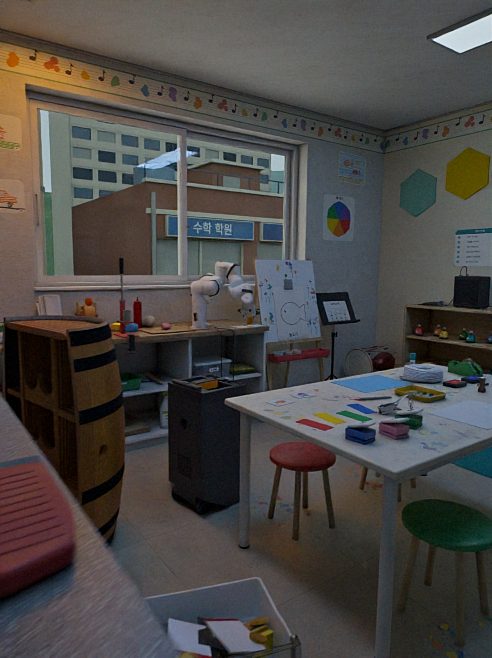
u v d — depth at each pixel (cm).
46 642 28.8
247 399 183.1
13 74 271.0
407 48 281.9
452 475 256.5
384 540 128.7
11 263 280.8
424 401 181.0
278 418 160.5
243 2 234.5
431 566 163.0
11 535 36.6
